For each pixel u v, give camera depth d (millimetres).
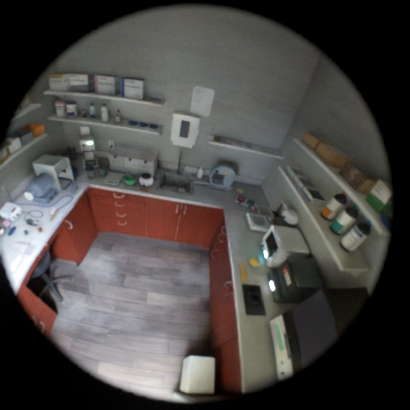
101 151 2173
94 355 1359
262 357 912
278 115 1822
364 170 812
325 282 1114
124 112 1873
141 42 1433
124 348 1474
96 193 1907
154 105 1589
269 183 2206
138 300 1847
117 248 2280
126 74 1622
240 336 996
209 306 1940
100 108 1843
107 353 1405
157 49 1476
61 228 1459
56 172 1581
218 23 1312
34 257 1114
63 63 1503
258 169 2272
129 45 1447
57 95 1606
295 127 1787
